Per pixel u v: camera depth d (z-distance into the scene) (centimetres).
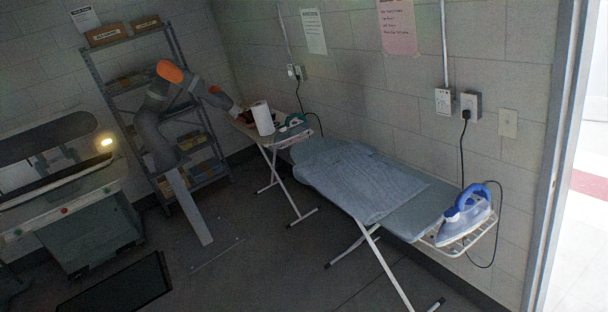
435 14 121.8
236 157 405.1
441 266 191.9
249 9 260.7
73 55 285.5
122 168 283.3
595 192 227.6
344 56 182.5
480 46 112.2
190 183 357.7
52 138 260.2
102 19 289.5
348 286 212.1
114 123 320.5
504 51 105.8
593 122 303.2
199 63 348.4
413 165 173.6
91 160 270.6
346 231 258.0
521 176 120.8
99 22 288.7
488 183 135.8
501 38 104.7
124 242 295.6
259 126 232.5
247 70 328.9
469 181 144.5
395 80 156.7
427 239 192.3
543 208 117.1
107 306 243.0
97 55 295.7
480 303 175.0
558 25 88.1
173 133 355.3
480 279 166.6
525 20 95.9
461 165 131.4
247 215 308.1
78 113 257.1
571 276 178.7
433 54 131.0
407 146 171.0
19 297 277.3
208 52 350.0
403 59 146.2
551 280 179.9
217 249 273.2
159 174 232.3
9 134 237.3
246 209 317.1
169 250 288.6
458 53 121.0
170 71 214.0
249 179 367.1
